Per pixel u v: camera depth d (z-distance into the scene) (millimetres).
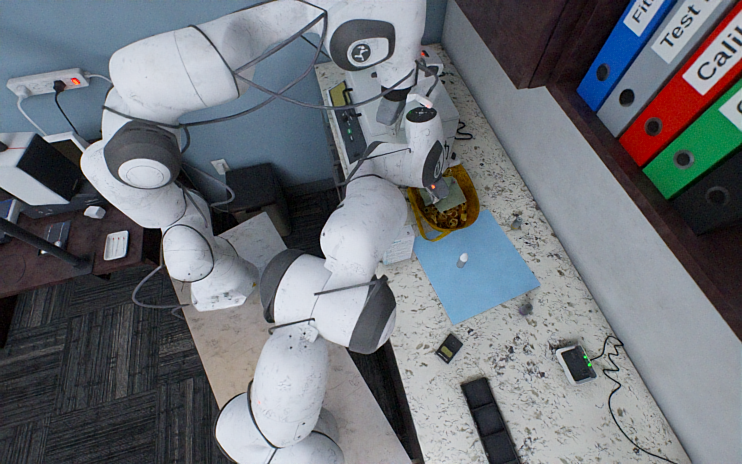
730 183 358
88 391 1684
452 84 1408
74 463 1539
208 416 1625
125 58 461
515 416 819
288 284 479
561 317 934
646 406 826
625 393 841
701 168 382
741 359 623
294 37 505
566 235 1019
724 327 639
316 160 2018
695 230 404
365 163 710
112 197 607
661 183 431
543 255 1025
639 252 783
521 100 1078
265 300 490
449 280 985
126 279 1971
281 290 481
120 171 505
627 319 865
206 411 1636
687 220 410
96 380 1708
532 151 1084
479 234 1058
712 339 666
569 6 447
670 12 375
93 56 1235
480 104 1338
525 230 1068
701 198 389
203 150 1733
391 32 529
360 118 1144
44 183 845
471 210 1057
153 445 1570
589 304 951
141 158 501
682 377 750
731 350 636
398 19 524
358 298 466
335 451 594
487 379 859
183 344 1789
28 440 1585
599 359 880
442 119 1034
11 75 1218
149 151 502
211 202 2094
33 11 1081
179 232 775
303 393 449
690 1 354
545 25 464
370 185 553
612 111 476
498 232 1061
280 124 1720
